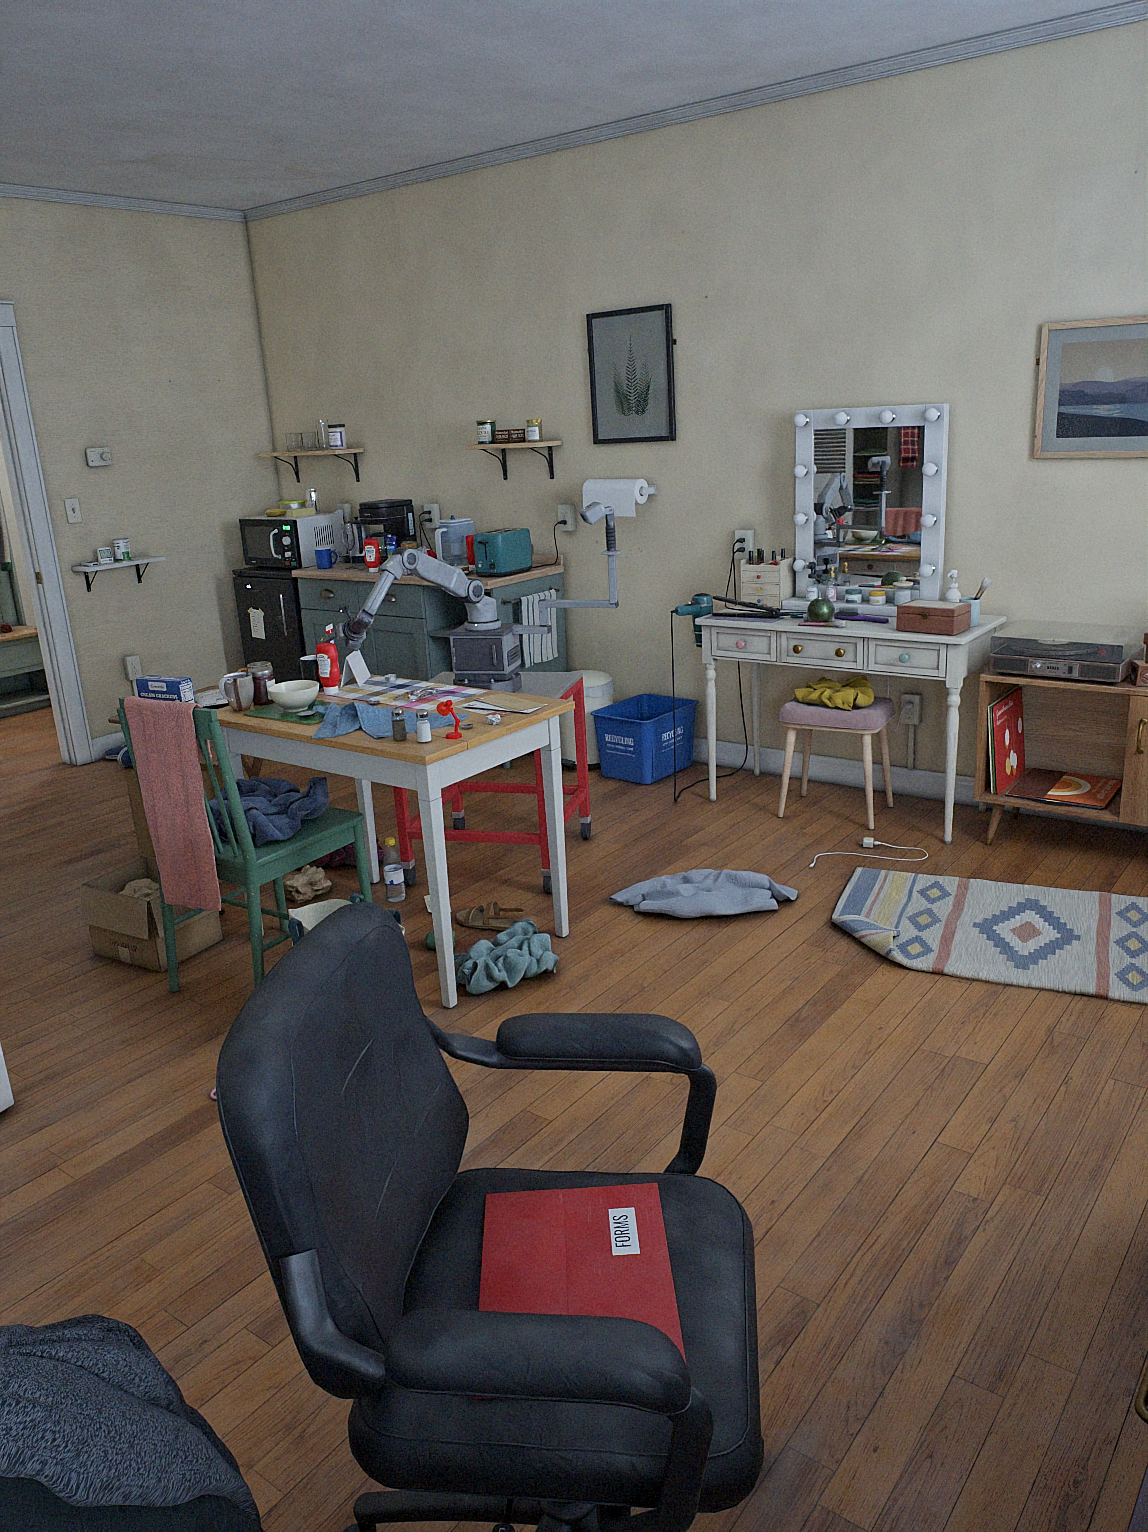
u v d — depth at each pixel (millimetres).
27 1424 903
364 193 5448
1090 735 4062
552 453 5196
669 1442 1209
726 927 3512
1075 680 3704
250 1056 1166
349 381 5848
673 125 4434
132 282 5542
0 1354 945
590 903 3738
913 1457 1725
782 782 4364
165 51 3384
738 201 4358
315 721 3222
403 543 5567
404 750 2911
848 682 4310
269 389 6226
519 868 4058
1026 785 4006
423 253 5341
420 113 4245
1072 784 3990
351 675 3758
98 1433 942
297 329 5975
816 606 4108
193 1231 2305
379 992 1483
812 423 4325
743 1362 1334
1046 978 3077
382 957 1499
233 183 5262
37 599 5421
